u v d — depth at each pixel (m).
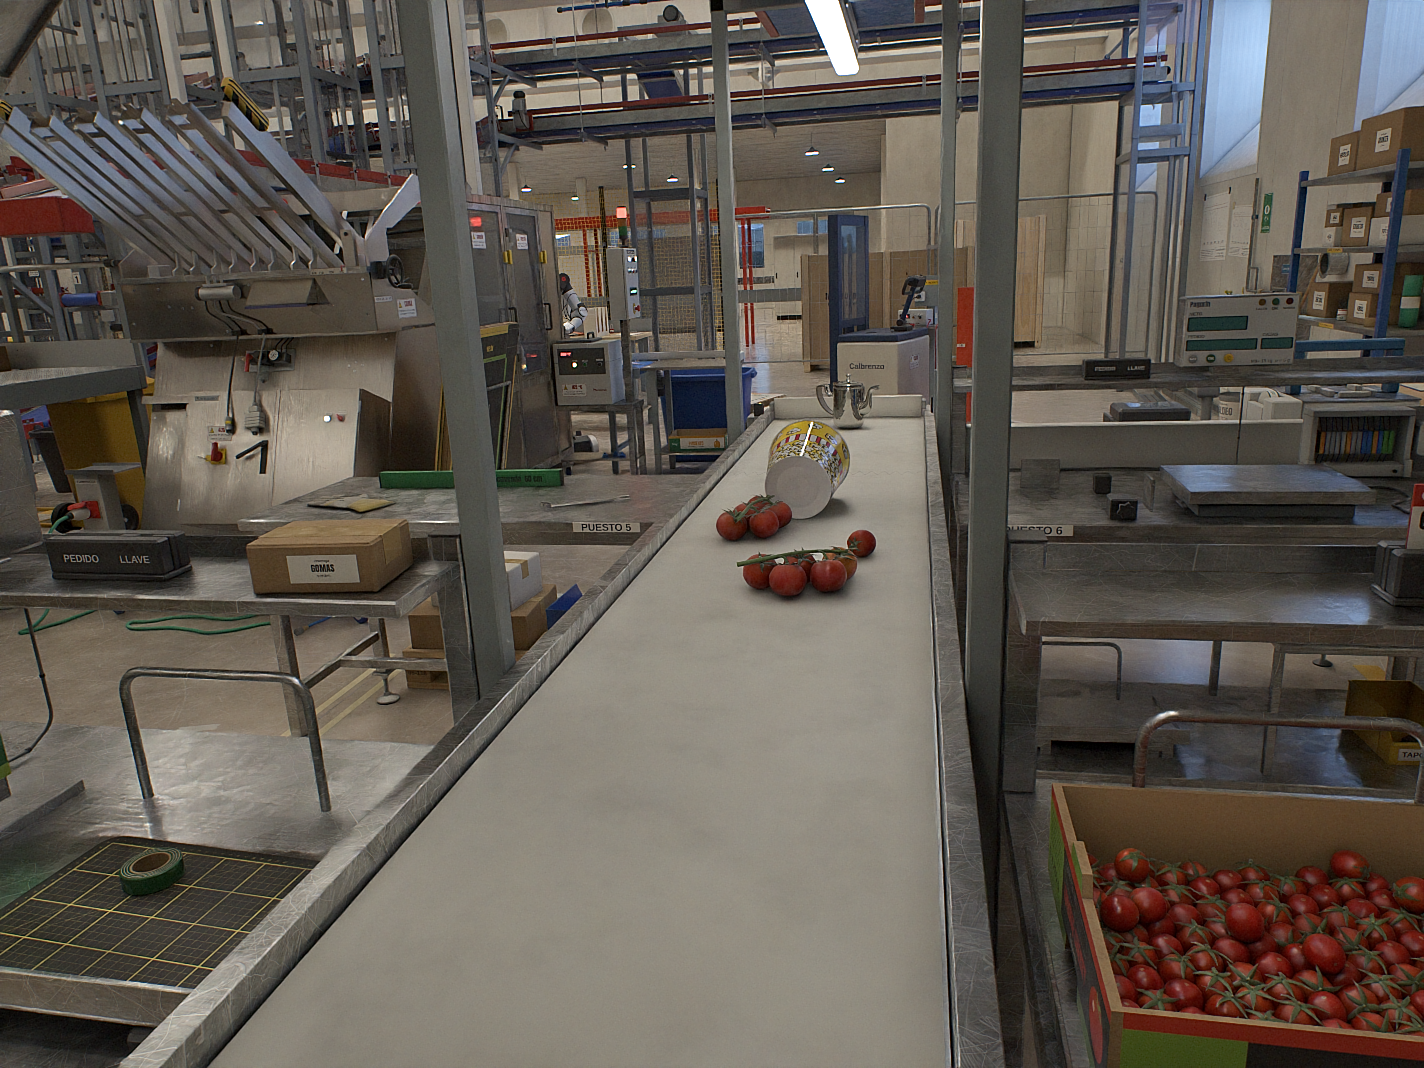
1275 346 2.503
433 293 1.139
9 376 5.110
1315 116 6.829
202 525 4.325
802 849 0.897
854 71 3.161
